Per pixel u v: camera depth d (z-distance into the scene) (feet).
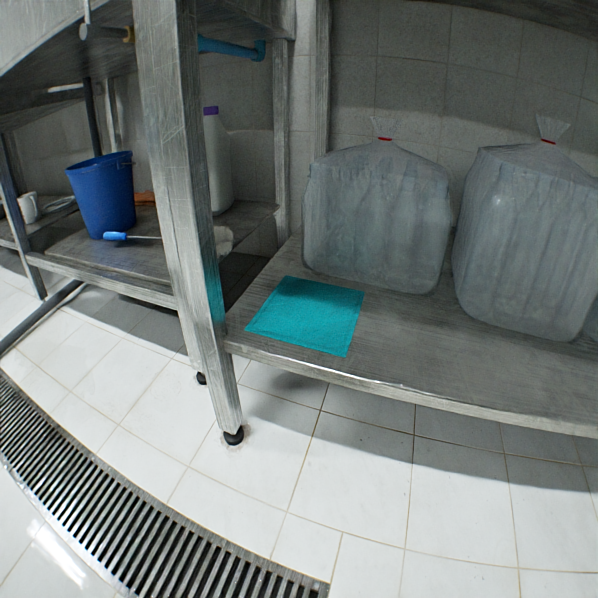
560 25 1.555
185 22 0.776
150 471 1.590
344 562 1.265
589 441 1.614
